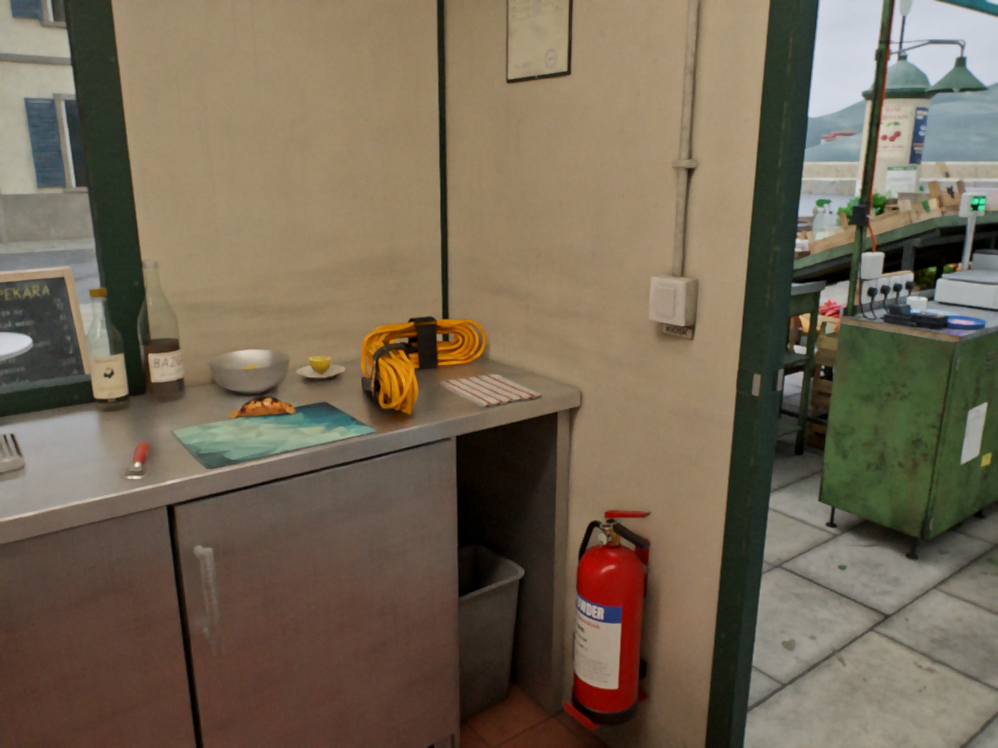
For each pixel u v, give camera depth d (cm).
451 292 217.1
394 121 197.6
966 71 269.8
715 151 139.0
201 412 162.0
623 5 150.9
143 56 160.5
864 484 292.3
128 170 163.4
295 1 176.5
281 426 152.5
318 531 146.3
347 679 157.8
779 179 129.0
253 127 177.0
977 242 459.7
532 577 199.9
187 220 172.7
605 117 159.4
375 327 207.1
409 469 155.9
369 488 151.1
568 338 179.7
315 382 184.6
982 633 238.6
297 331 194.1
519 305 192.8
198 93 168.4
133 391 173.6
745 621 151.1
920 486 275.1
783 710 204.9
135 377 173.2
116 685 129.7
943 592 261.8
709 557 155.3
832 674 219.4
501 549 209.7
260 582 141.3
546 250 181.2
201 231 175.0
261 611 142.7
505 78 183.4
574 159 168.8
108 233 163.7
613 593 159.0
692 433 153.8
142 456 133.0
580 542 188.0
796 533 304.2
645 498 167.5
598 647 163.0
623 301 163.5
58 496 120.6
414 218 207.1
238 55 171.7
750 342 138.7
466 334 200.4
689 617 162.4
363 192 196.7
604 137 160.5
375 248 202.1
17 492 122.0
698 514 155.9
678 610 164.7
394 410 163.5
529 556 199.5
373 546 154.6
